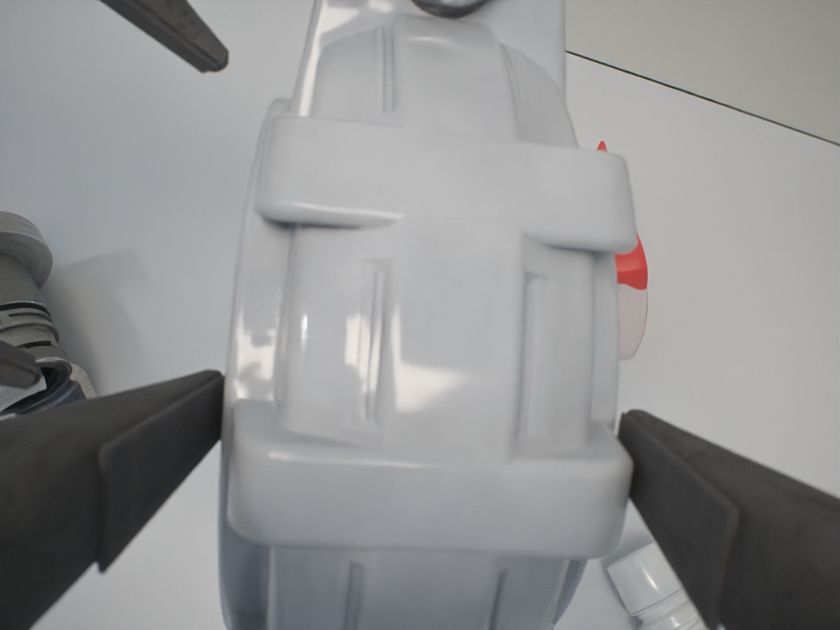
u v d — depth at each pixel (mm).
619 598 373
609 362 128
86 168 497
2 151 508
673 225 451
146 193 486
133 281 461
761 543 74
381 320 105
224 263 462
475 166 111
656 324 427
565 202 111
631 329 393
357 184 106
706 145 471
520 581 112
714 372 414
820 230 443
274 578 113
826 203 450
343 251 108
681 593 346
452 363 103
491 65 126
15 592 66
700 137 474
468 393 103
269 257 124
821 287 429
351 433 104
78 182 493
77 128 511
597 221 110
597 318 130
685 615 337
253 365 120
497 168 111
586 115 486
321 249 109
